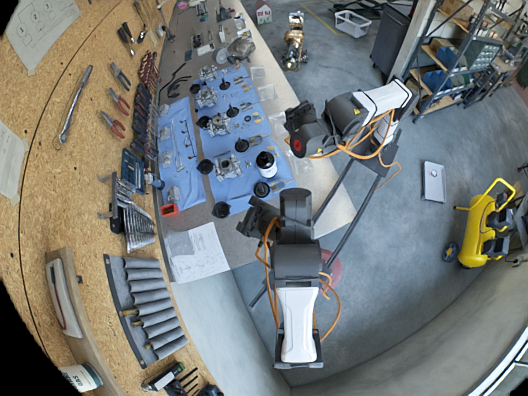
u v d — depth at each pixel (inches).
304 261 10.70
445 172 71.90
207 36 56.23
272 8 134.67
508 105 95.27
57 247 7.10
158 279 20.53
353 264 58.45
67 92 12.08
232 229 30.50
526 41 47.30
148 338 11.82
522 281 24.23
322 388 33.24
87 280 9.17
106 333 7.23
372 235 62.48
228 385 18.35
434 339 34.39
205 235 29.79
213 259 28.08
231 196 32.89
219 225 30.72
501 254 32.69
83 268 9.44
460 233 59.93
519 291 22.13
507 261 38.90
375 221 64.57
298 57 82.45
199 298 31.40
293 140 16.72
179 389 8.22
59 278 4.48
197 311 27.91
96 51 17.89
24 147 5.11
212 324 29.63
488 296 34.00
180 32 60.20
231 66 47.59
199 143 37.53
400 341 43.59
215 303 36.31
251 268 58.18
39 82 6.68
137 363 7.74
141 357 8.89
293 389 35.68
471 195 66.63
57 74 9.69
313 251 11.13
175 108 41.87
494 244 35.83
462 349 21.60
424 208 65.68
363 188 69.92
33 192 5.83
